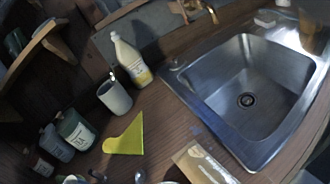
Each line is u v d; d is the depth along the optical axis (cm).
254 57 57.1
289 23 46.4
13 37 24.3
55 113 54.1
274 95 47.2
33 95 45.7
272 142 22.7
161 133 37.1
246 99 52.3
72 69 50.3
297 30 41.0
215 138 29.9
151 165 31.4
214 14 38.8
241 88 57.4
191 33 62.3
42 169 36.1
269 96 48.2
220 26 66.0
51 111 52.8
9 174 29.5
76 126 38.1
